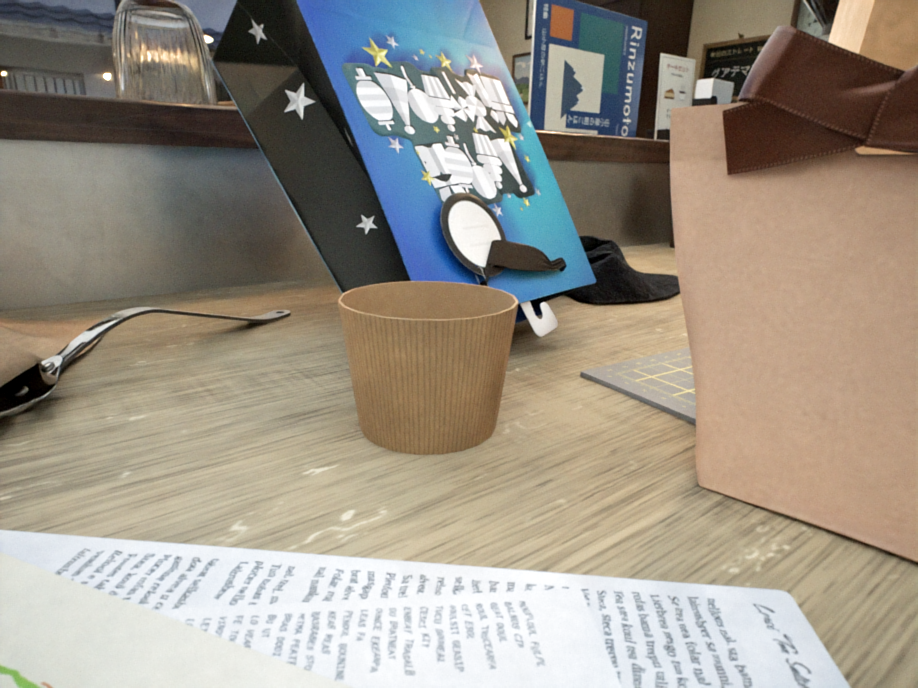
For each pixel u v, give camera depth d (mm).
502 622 155
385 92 343
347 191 366
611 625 155
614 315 487
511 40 4004
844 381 198
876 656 148
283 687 133
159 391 305
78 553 178
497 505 210
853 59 183
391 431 244
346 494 215
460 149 371
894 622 160
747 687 138
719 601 165
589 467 238
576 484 225
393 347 226
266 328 425
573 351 389
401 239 316
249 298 516
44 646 143
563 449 253
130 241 498
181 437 256
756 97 201
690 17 2999
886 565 183
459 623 154
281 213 572
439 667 140
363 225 364
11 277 455
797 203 210
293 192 370
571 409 295
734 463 218
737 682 139
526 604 161
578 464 241
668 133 1077
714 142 227
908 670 144
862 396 195
